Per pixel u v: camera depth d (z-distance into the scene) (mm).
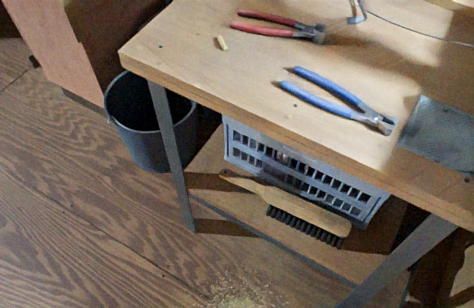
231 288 1155
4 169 1376
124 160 1400
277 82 594
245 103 570
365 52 632
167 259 1202
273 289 1154
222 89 585
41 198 1314
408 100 575
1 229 1252
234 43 641
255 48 635
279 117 556
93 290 1149
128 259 1201
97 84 1318
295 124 549
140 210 1292
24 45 1730
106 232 1249
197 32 656
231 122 892
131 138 1190
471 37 654
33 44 1350
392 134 541
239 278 1171
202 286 1157
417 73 606
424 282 1030
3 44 1733
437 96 580
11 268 1183
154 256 1206
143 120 1465
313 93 582
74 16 1095
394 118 536
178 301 1133
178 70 606
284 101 573
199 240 1236
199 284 1160
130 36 1346
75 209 1292
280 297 1142
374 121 537
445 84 594
